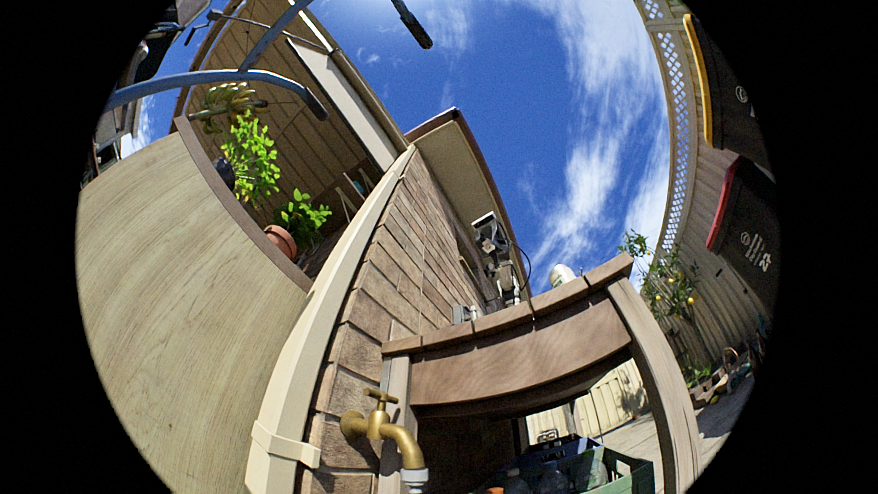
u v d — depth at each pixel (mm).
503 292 882
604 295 222
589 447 336
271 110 1428
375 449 216
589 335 201
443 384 271
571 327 227
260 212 2258
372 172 1099
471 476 351
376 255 503
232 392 161
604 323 196
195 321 157
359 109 1110
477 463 418
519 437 786
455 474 311
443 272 962
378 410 217
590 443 330
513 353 253
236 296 253
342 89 969
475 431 534
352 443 194
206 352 154
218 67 792
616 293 202
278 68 1129
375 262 486
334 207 881
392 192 883
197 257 194
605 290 224
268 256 354
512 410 434
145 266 83
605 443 814
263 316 292
